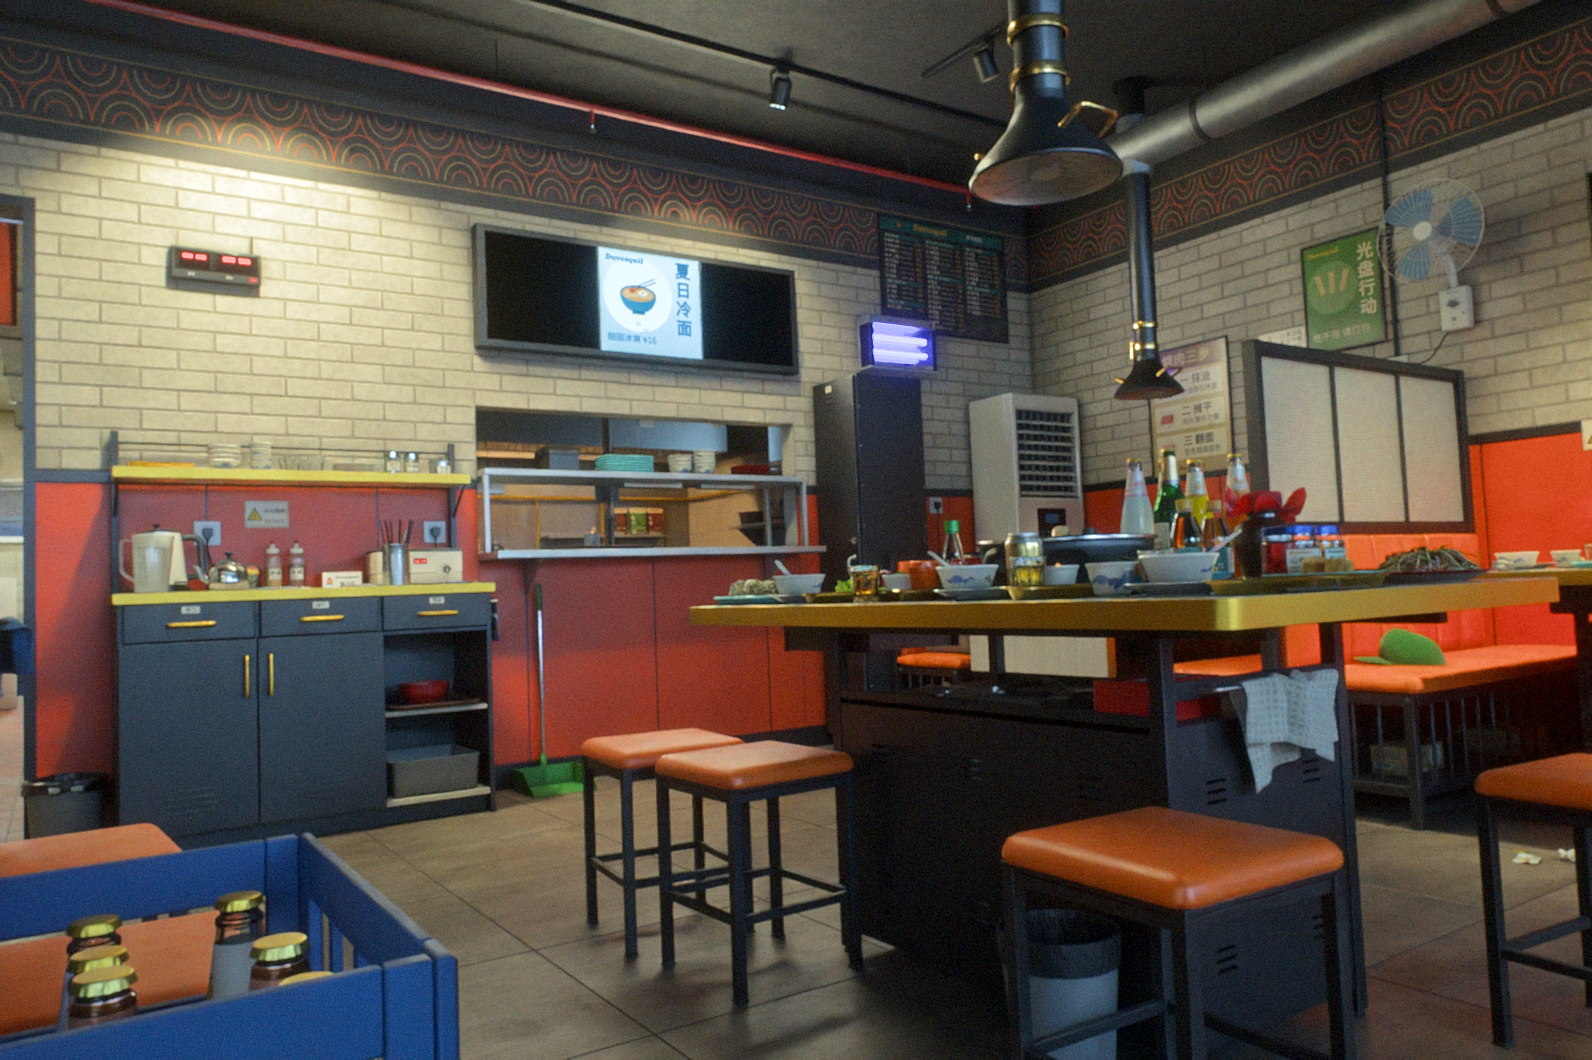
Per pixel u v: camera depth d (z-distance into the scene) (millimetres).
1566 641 4191
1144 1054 1811
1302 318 5076
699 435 8985
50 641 3765
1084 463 6156
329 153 4378
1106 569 1671
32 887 717
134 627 3507
